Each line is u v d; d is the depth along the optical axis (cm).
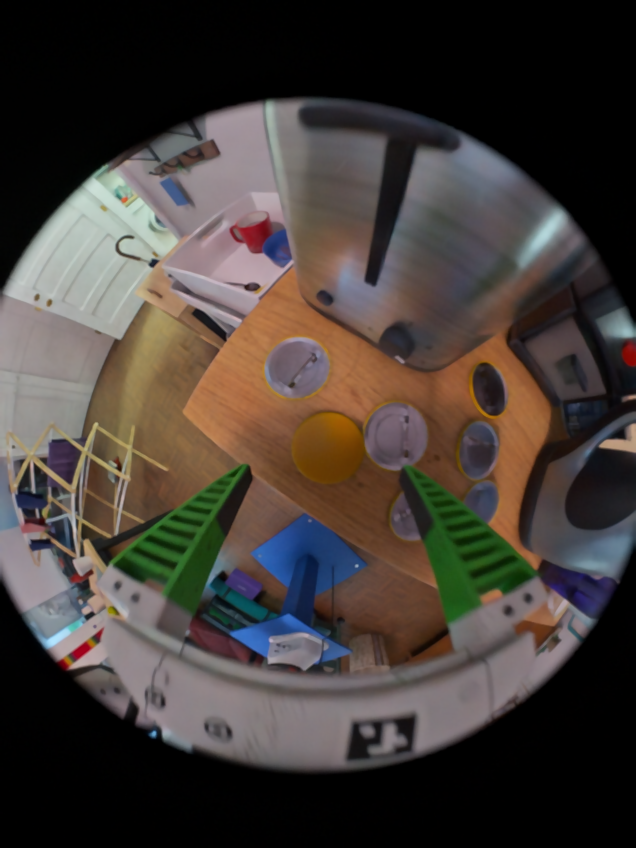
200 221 43.7
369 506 15.5
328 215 5.1
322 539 105.2
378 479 15.4
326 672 61.7
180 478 115.6
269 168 16.5
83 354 97.3
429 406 14.9
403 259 5.6
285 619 45.0
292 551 107.1
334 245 6.8
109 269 64.5
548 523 9.0
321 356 15.5
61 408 94.3
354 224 5.1
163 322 117.1
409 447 14.8
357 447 14.7
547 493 10.1
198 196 27.5
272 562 108.6
